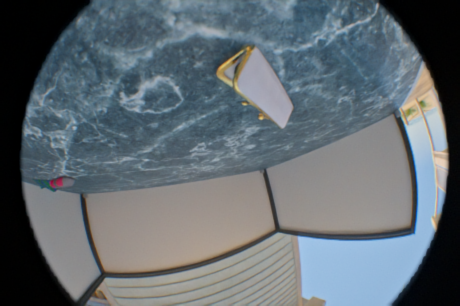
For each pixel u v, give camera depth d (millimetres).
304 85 114
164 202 694
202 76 85
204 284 634
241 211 907
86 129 76
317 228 656
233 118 164
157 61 58
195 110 127
